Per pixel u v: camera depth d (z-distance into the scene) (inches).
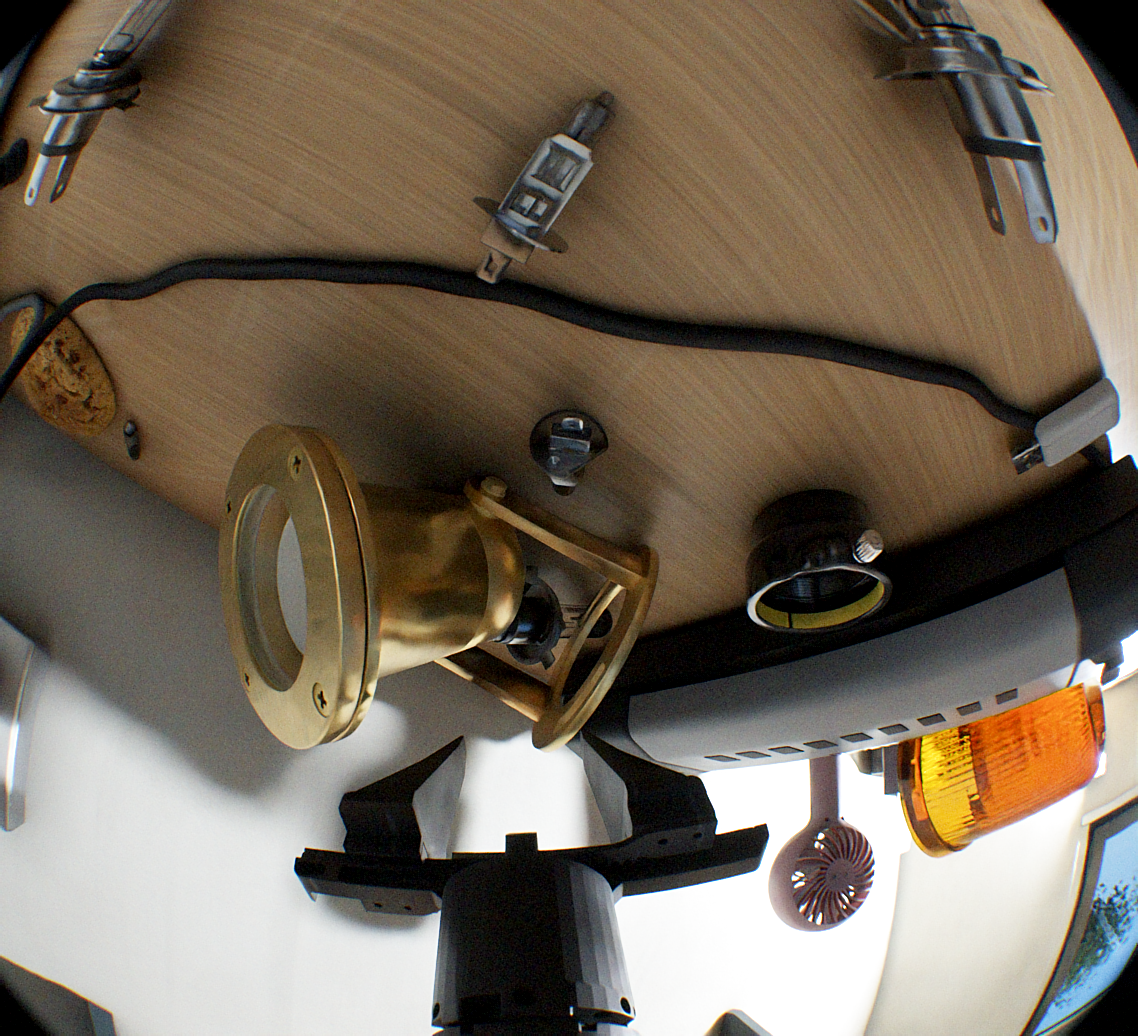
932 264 3.76
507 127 3.55
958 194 2.97
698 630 10.81
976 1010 14.35
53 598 7.20
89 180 3.16
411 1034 8.22
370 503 5.80
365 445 7.56
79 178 3.04
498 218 3.69
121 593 8.62
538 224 3.90
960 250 3.48
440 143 3.71
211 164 3.60
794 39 2.31
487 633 7.42
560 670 9.11
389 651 5.72
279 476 5.13
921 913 29.77
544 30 2.68
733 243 4.26
